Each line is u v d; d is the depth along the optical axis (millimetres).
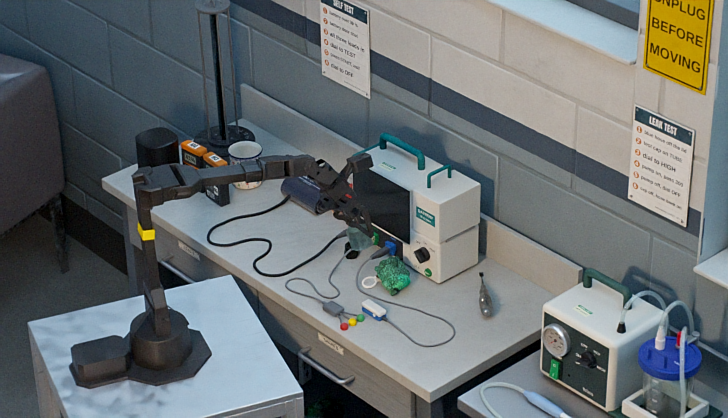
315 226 4444
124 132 5481
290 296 4195
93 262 5887
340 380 4104
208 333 4083
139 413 3847
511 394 3875
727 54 3592
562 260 4120
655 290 3959
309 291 4211
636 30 3854
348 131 4606
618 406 3804
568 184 4048
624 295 3791
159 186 3751
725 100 3652
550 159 4062
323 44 4537
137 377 3937
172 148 4531
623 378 3773
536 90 4012
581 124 3942
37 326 4118
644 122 3785
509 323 4091
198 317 4136
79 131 5700
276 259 4325
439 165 4242
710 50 3582
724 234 3853
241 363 3987
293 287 4226
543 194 4125
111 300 5705
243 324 4110
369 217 3929
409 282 4197
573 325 3780
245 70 4858
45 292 5749
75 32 5482
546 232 4166
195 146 4539
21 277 5822
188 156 4553
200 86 5060
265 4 4673
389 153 4292
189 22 4979
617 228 3979
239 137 4722
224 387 3917
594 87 3870
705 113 3654
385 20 4325
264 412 3893
